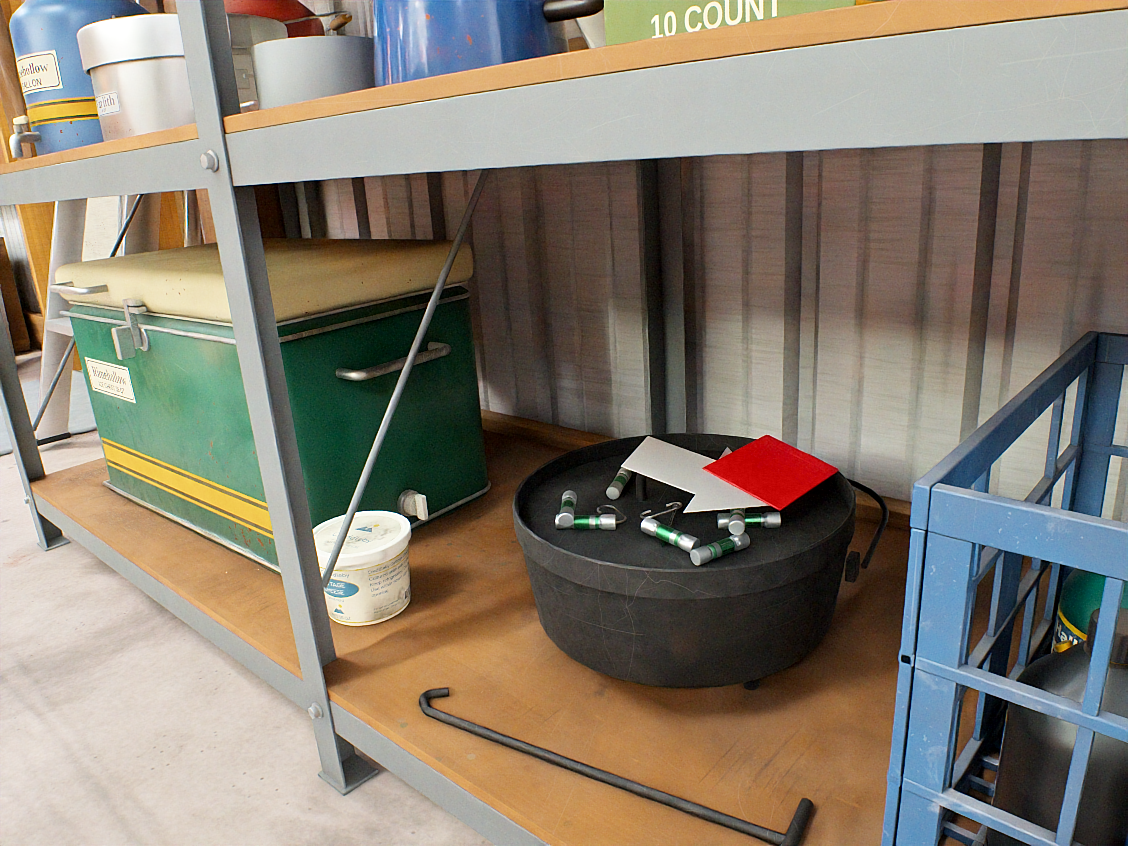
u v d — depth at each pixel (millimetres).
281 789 785
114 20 854
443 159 444
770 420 1099
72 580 1236
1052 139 255
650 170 1046
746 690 703
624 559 659
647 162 1038
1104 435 673
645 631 631
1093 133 247
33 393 2415
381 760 709
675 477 707
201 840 726
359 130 485
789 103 309
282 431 705
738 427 1136
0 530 1440
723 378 1130
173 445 1047
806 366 1062
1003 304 882
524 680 738
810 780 596
